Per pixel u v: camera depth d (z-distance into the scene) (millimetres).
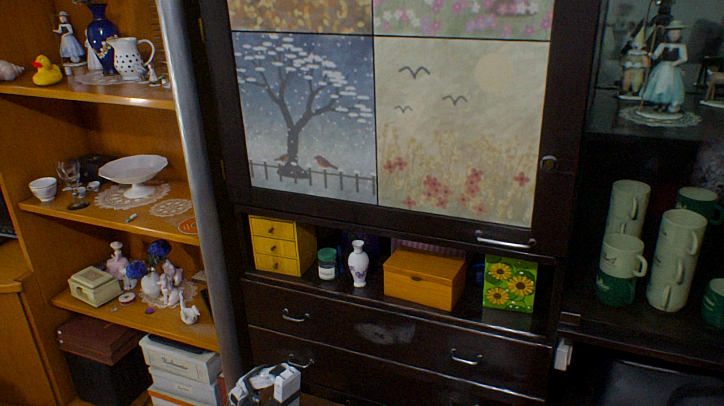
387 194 1260
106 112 2001
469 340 1328
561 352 1297
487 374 1349
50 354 2072
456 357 1333
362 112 1201
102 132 2050
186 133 1348
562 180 1085
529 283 1289
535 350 1268
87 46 1811
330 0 1128
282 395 1140
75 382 2156
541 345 1255
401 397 1492
